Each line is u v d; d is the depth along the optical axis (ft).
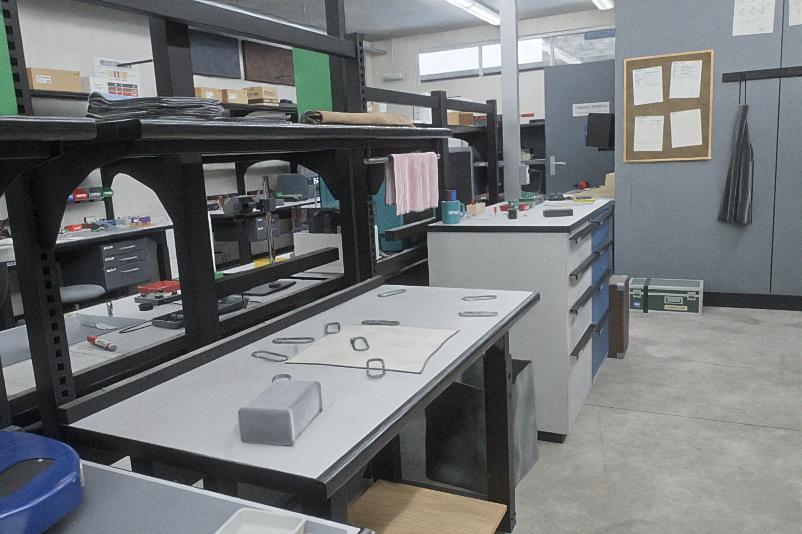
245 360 4.710
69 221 16.594
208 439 3.392
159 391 4.157
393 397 3.839
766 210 14.280
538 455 8.093
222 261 21.834
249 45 22.518
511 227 8.279
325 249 7.082
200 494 2.818
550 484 7.554
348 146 5.072
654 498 7.141
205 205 5.065
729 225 14.664
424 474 7.948
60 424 3.705
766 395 9.792
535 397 8.569
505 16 11.433
